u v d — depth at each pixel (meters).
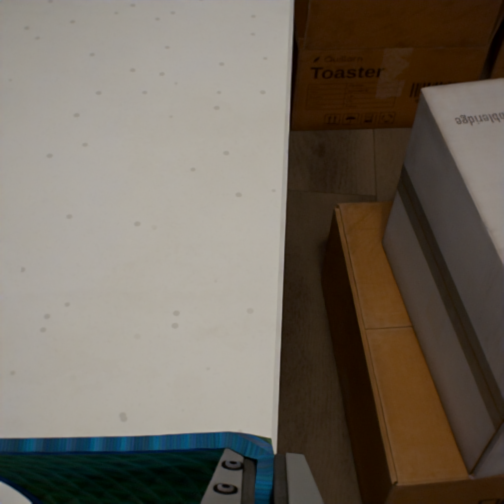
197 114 0.385
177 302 0.325
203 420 0.297
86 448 0.157
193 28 0.420
